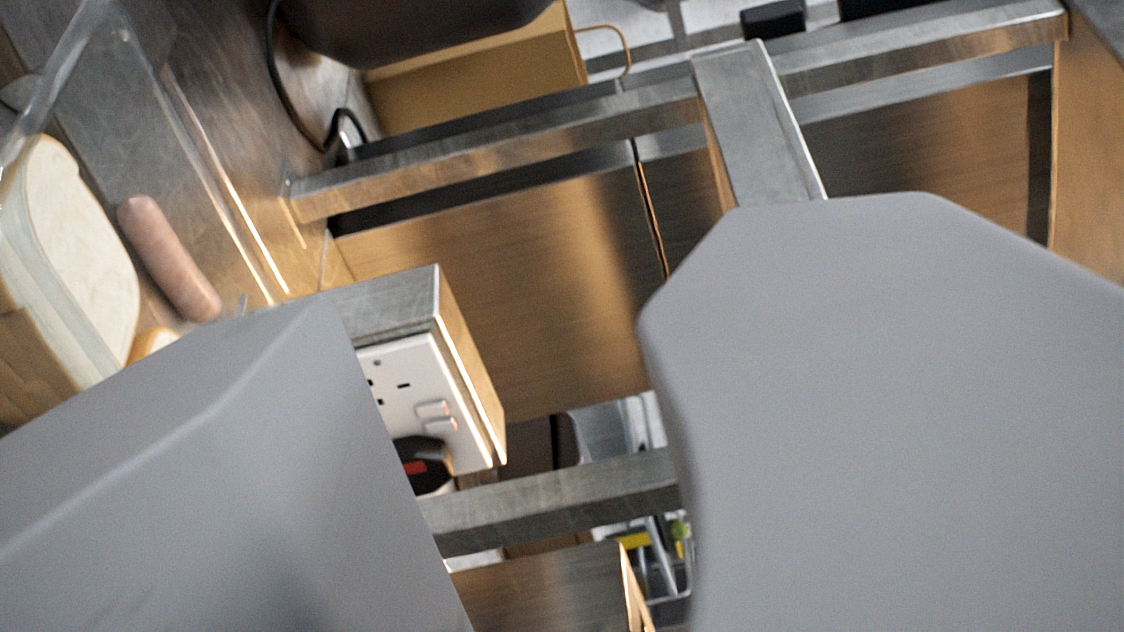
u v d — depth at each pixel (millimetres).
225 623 64
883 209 73
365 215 1121
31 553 52
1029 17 912
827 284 60
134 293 558
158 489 60
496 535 686
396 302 812
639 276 1167
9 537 52
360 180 977
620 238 1132
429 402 833
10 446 68
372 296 824
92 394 76
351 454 86
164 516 60
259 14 1018
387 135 1404
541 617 873
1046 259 57
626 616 855
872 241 66
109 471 58
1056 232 1105
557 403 1284
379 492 91
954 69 1058
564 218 1110
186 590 62
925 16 1136
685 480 52
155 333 573
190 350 81
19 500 57
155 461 60
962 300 53
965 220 67
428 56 1365
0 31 515
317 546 74
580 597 879
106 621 56
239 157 895
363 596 81
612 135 966
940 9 1139
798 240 70
